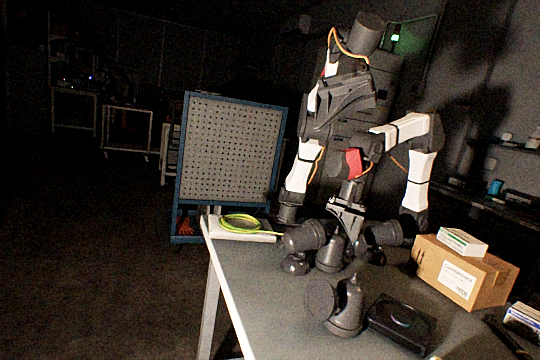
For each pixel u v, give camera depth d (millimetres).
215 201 2178
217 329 1612
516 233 1801
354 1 4451
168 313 1661
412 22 3407
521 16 2385
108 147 4312
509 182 2388
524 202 2073
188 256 2253
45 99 5001
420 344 563
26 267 1818
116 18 9165
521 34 2377
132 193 3256
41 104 4838
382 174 3705
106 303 1650
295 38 6273
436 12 3119
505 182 2415
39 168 3503
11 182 2985
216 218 974
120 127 7008
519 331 691
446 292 792
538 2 2285
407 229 1046
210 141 2056
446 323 681
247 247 867
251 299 648
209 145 2063
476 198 2135
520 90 2358
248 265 776
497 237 2444
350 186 817
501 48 2508
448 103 2928
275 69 7197
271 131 2172
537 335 666
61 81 5117
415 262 880
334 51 644
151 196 3268
